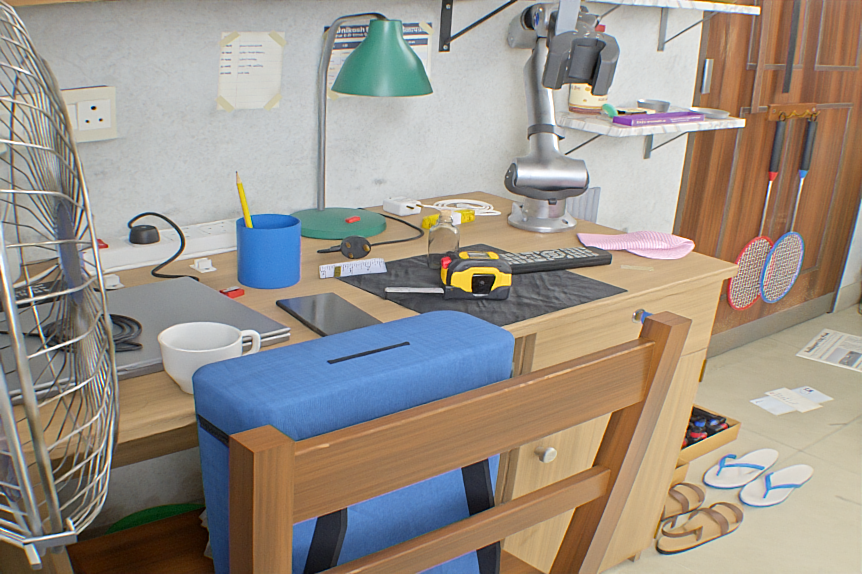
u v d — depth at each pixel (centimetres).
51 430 82.7
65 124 43.6
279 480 59.2
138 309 107.8
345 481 64.3
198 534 110.7
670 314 82.2
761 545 175.4
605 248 143.3
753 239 248.8
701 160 222.2
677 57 200.9
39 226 129.8
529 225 151.9
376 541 86.5
